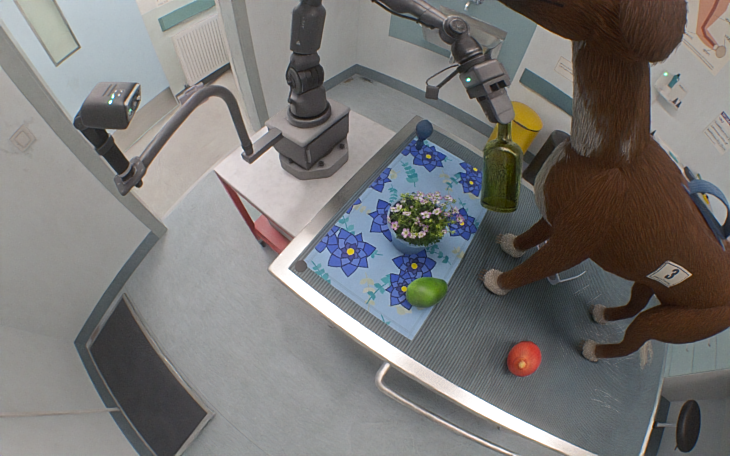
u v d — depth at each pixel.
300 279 0.514
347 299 0.499
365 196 0.602
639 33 0.088
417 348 0.466
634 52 0.103
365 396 1.136
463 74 0.414
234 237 1.450
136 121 1.662
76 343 0.908
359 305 0.496
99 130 0.211
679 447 0.453
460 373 0.446
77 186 0.712
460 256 0.553
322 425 1.052
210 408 1.013
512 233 0.589
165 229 1.415
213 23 1.666
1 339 0.357
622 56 0.126
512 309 0.506
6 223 0.392
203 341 1.171
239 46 1.135
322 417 1.071
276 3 1.094
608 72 0.148
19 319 0.502
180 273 1.319
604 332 0.481
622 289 0.538
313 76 0.597
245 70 1.289
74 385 0.669
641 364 0.432
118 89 0.188
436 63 1.737
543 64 1.230
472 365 0.453
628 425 0.355
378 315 0.489
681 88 0.625
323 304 0.496
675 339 0.216
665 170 0.165
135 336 1.048
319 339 1.247
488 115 0.443
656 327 0.245
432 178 0.639
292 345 1.222
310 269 0.520
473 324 0.490
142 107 1.639
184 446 0.834
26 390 0.358
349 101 2.040
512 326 0.490
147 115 1.738
